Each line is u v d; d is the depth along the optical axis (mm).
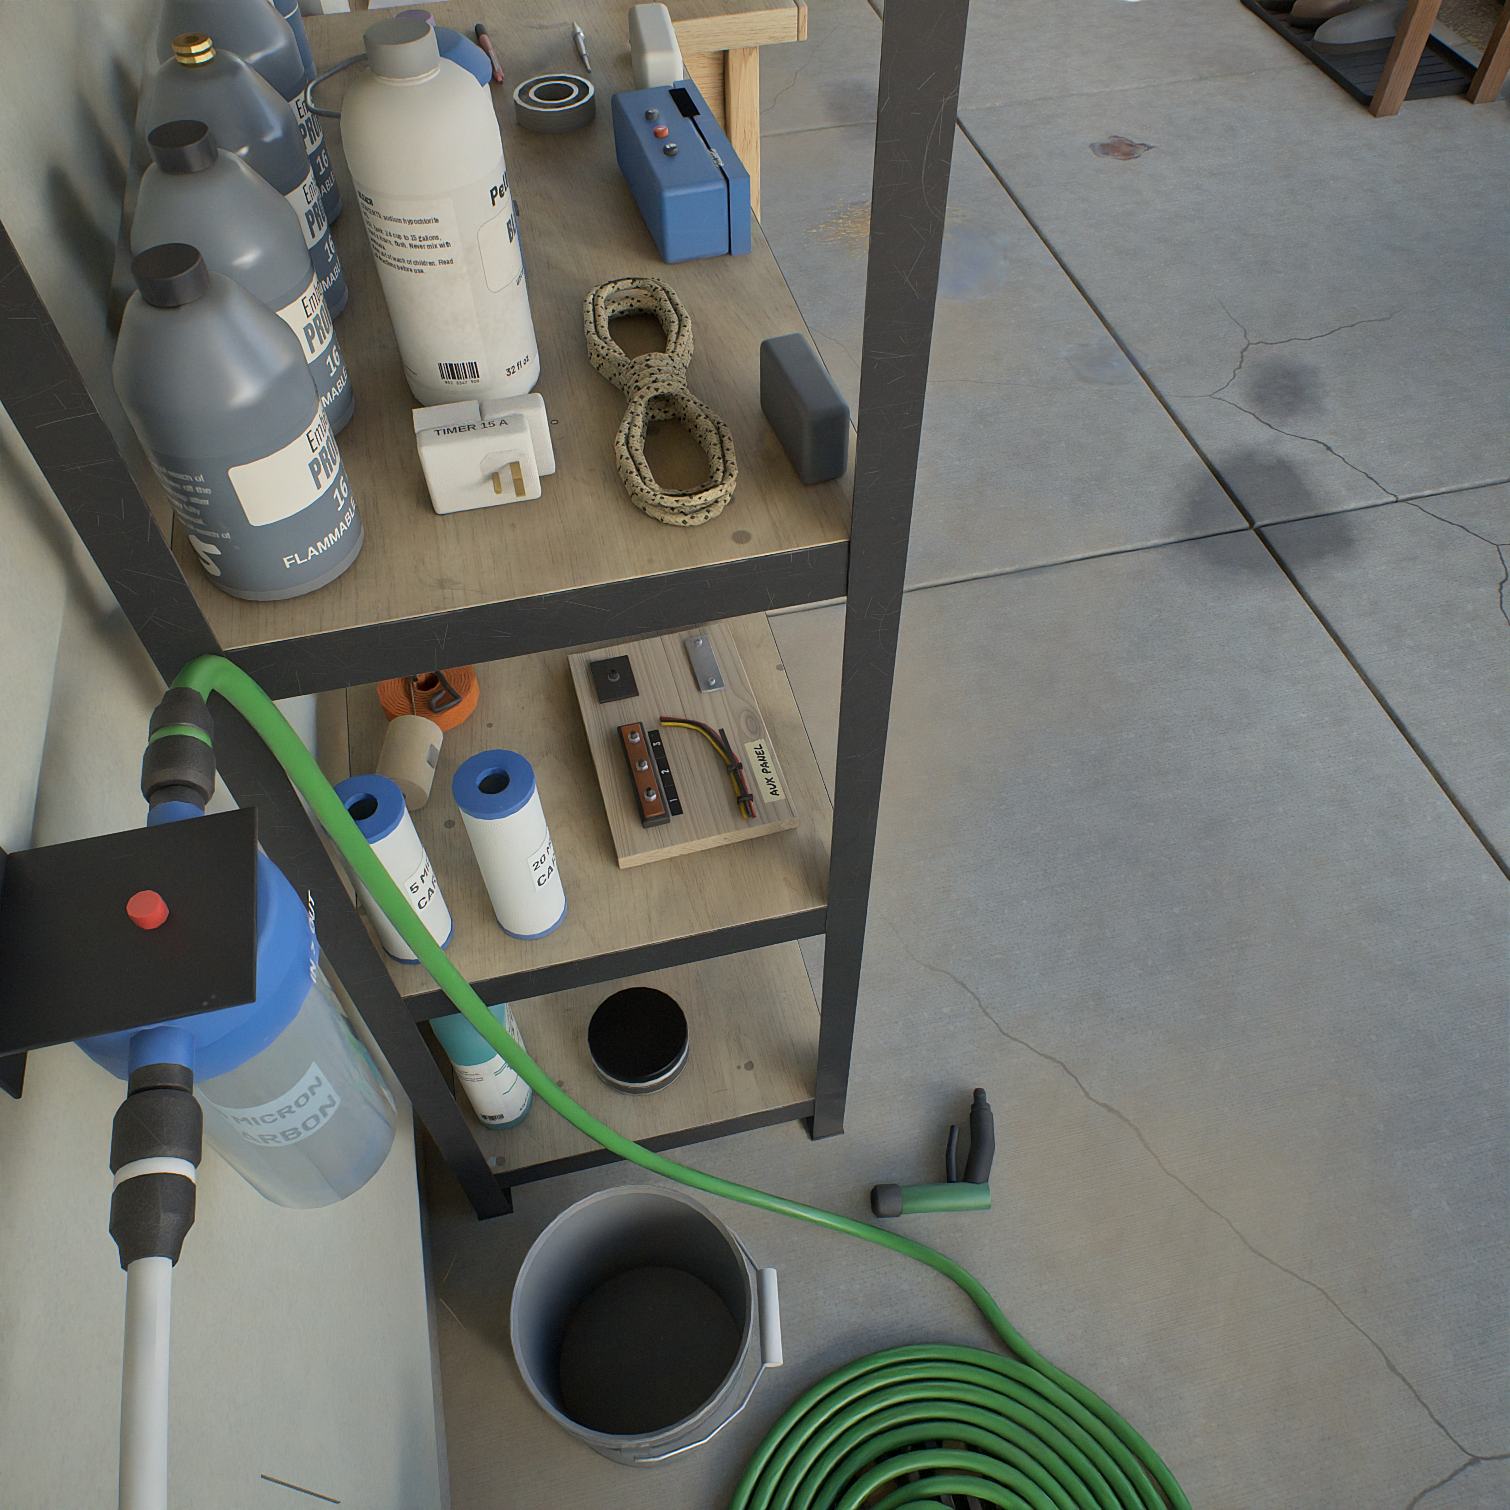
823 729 1934
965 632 2056
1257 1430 1327
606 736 1199
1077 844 1793
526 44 1201
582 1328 1398
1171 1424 1332
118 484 610
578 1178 1507
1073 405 2426
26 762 588
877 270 616
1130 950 1685
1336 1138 1521
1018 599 2101
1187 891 1741
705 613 778
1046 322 2602
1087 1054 1594
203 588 743
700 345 888
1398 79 3055
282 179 822
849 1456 1302
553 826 1157
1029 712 1948
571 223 994
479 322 787
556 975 1081
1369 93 3197
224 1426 674
